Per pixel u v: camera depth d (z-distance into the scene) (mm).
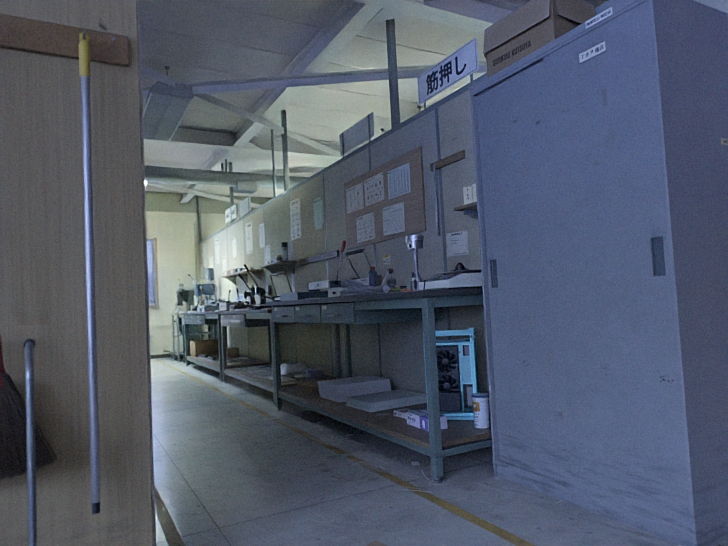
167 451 3154
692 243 1737
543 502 2098
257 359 6811
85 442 1515
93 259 1500
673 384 1697
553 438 2153
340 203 4755
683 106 1766
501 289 2396
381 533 1893
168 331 9710
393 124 3963
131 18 1652
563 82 2049
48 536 1458
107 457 1539
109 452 1542
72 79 1563
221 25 4169
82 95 1515
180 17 4026
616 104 1853
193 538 1931
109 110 1604
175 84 4621
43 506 1457
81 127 1565
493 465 2428
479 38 4592
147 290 1633
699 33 1842
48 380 1483
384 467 2641
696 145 1786
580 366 2007
